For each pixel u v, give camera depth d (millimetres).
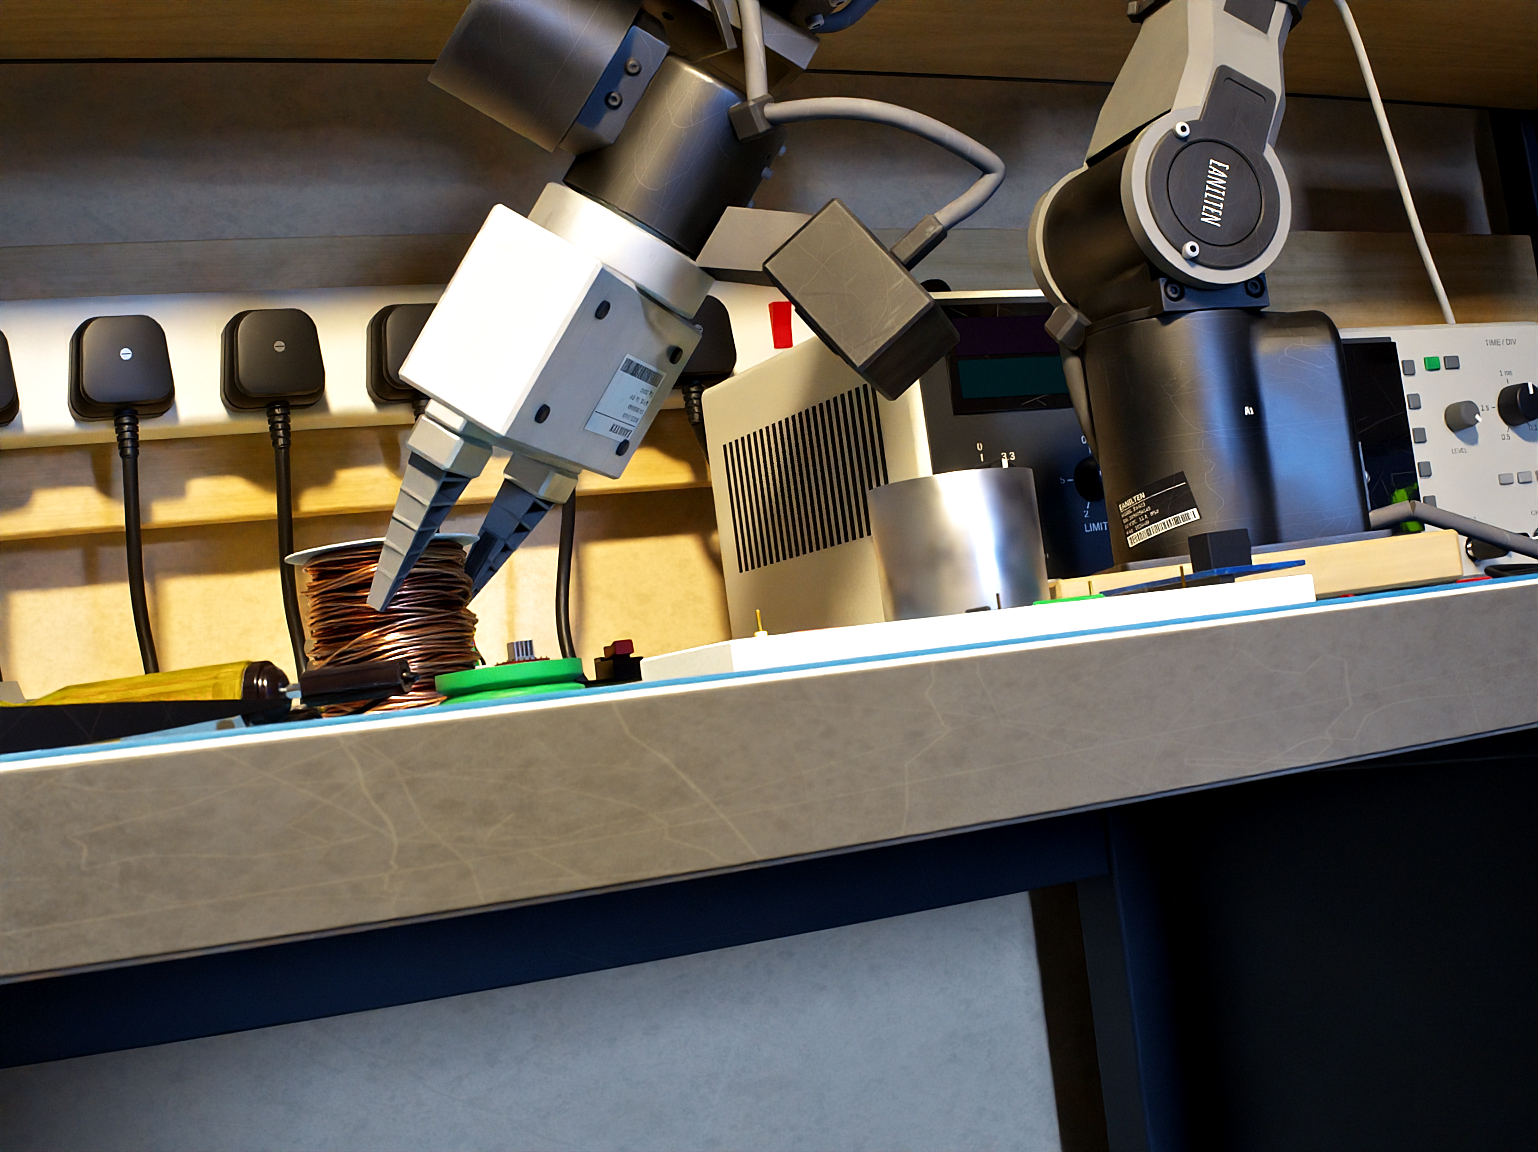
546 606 1107
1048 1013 1219
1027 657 374
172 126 1044
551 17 630
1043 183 1291
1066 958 1229
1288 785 1069
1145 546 695
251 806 308
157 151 1039
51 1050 882
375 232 1088
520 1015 1072
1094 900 1161
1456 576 651
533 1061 1072
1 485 946
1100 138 748
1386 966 1012
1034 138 1293
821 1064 1147
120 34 951
